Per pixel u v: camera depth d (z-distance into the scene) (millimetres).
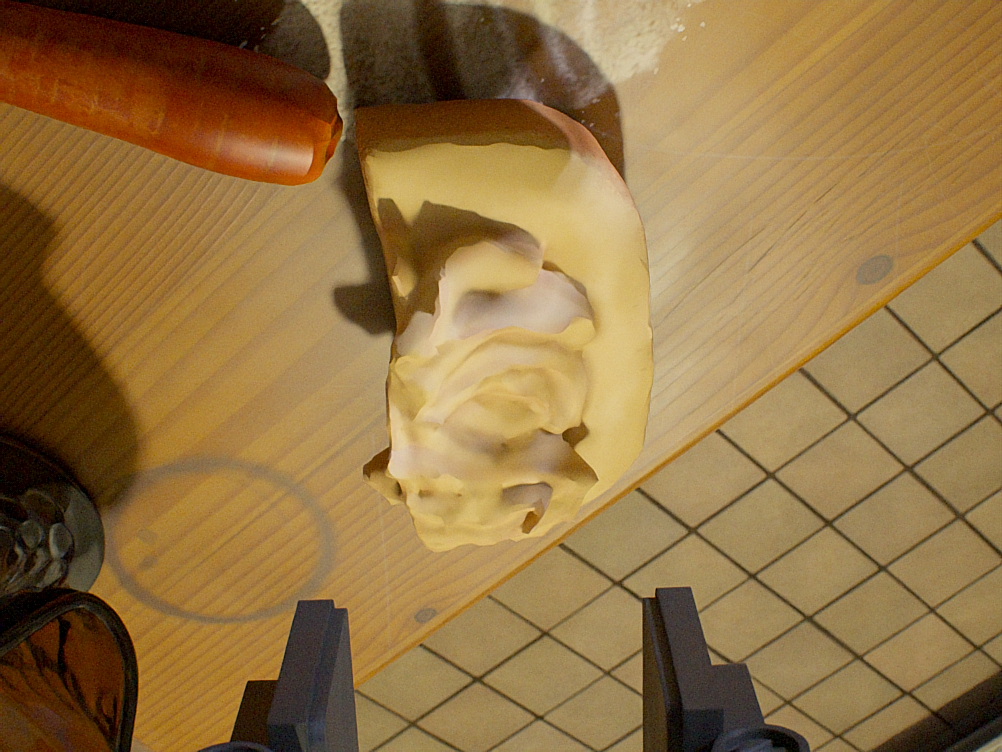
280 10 366
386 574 485
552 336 381
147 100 348
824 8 378
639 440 421
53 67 343
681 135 397
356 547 476
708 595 1793
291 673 214
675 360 442
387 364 434
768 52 385
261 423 443
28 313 413
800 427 1646
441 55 378
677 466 1664
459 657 1820
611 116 392
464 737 1913
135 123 351
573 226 372
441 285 359
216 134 352
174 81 349
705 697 204
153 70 348
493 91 385
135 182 391
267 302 418
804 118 397
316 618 230
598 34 378
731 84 389
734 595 1797
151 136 354
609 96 389
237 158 357
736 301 432
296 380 435
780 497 1706
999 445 1690
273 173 362
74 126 380
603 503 474
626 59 383
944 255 429
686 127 396
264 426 444
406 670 1826
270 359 429
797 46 384
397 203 364
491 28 374
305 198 399
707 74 387
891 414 1647
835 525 1741
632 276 384
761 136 400
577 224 372
